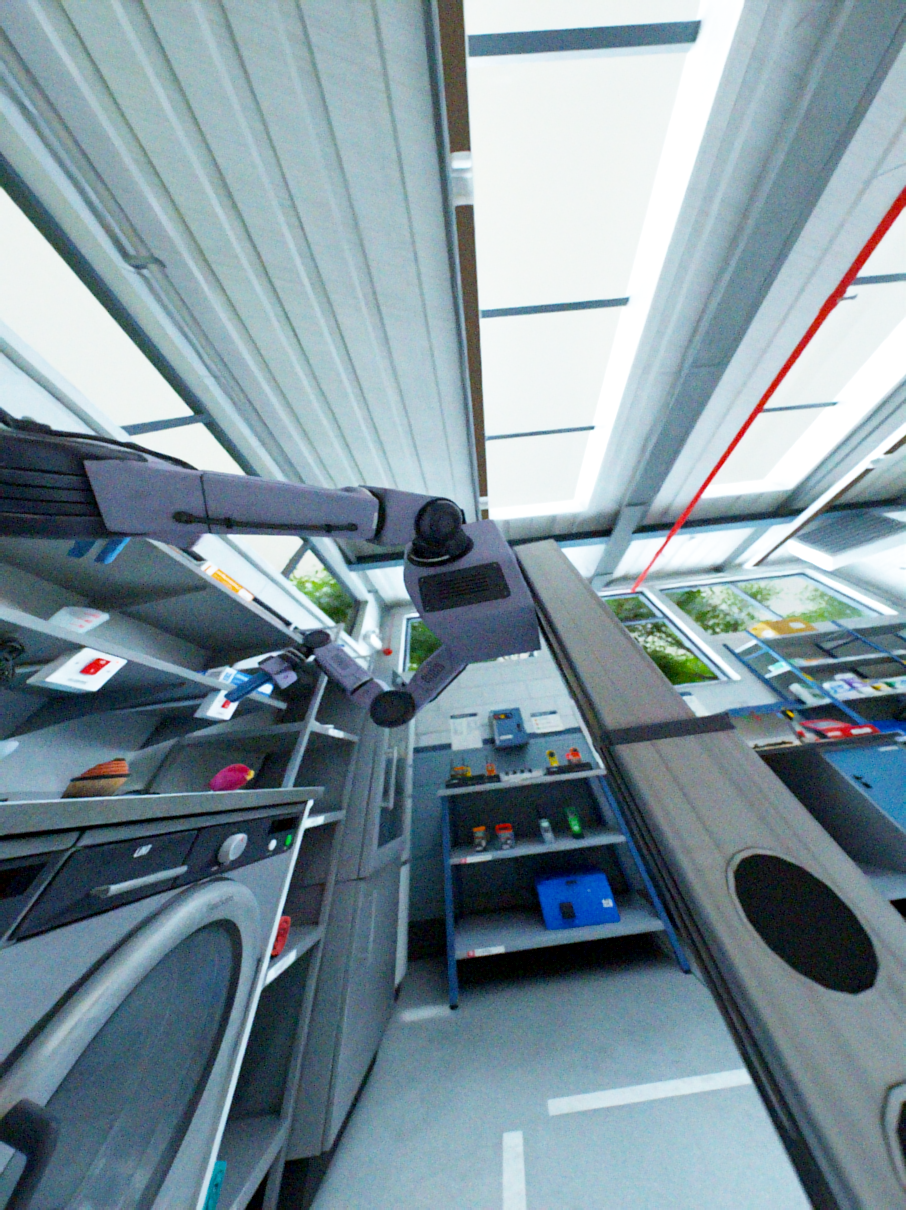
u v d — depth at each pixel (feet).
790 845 0.604
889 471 9.139
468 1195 2.024
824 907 0.536
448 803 6.646
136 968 1.233
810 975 0.487
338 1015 2.591
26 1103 0.912
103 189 3.458
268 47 3.079
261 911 2.012
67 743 2.489
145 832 1.460
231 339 4.945
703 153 3.915
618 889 5.362
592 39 3.570
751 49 3.366
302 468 6.982
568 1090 2.604
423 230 4.200
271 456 6.418
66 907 1.159
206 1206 1.674
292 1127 2.208
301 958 2.863
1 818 0.987
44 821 1.077
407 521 1.193
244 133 3.458
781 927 0.529
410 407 6.125
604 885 4.608
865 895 0.537
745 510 10.008
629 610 22.802
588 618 1.255
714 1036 2.923
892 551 10.610
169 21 2.930
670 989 3.584
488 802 6.604
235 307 4.637
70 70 3.070
